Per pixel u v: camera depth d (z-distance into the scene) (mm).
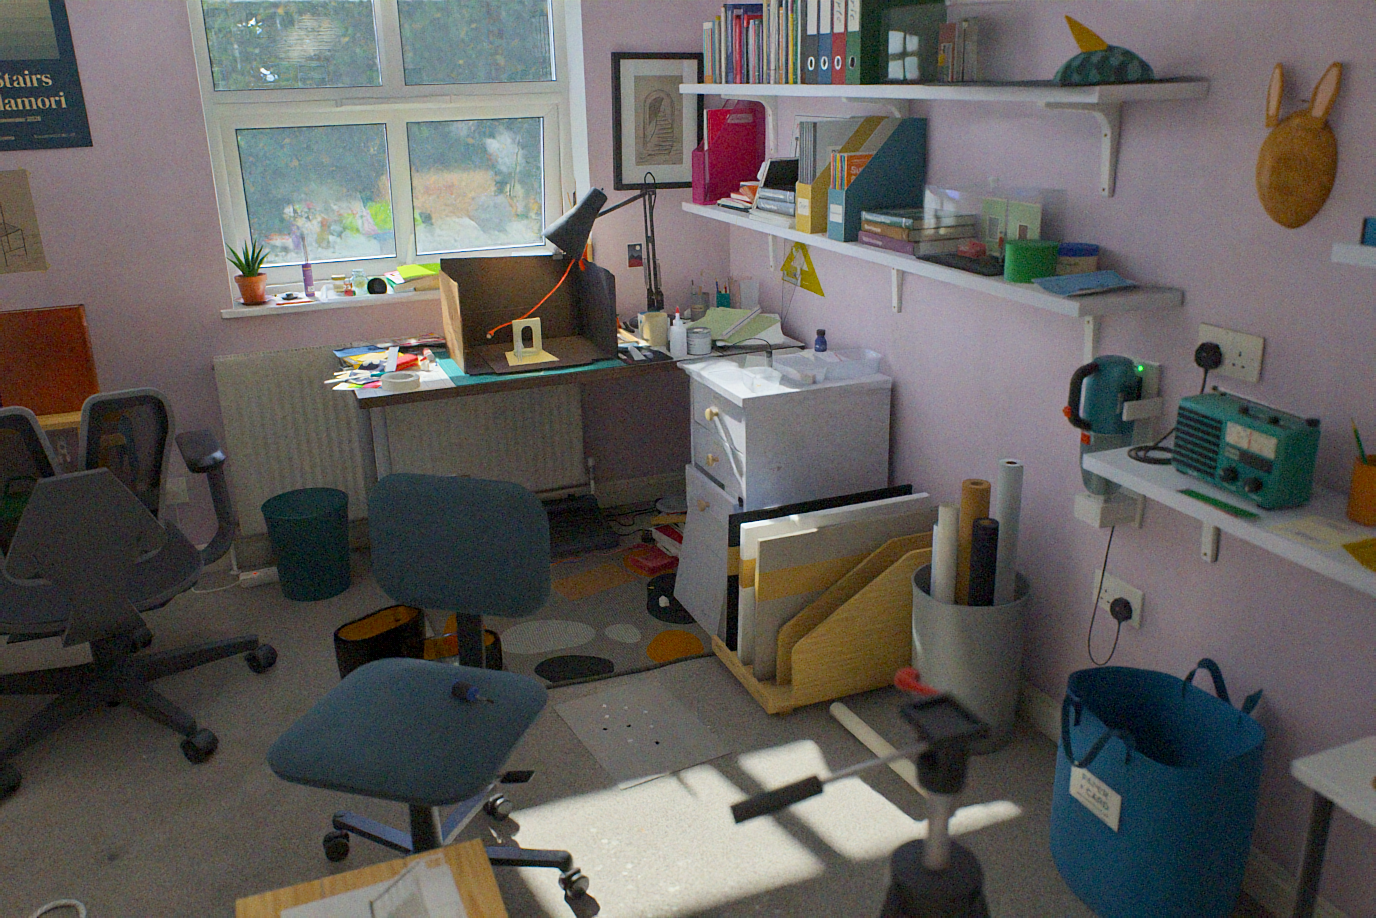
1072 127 2433
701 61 3940
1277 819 2173
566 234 3450
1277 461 1838
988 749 2722
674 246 4140
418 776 1960
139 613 2721
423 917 1589
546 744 2815
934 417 3091
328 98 3756
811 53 2948
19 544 2503
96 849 2473
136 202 3468
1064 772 2219
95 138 3379
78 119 3346
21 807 2625
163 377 3642
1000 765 2681
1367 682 1947
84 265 3467
